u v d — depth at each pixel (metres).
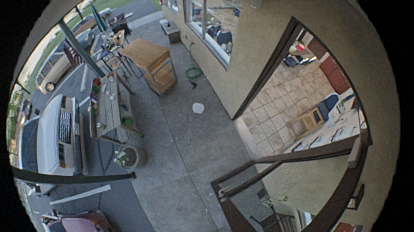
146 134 2.312
